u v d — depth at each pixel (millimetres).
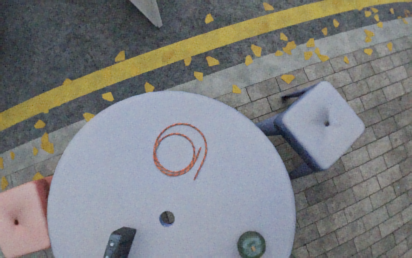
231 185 567
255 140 582
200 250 547
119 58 1317
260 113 1287
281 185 569
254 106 1292
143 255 544
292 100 1299
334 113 822
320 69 1326
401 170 1255
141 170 570
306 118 819
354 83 1318
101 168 569
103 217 554
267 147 580
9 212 763
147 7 1164
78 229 549
